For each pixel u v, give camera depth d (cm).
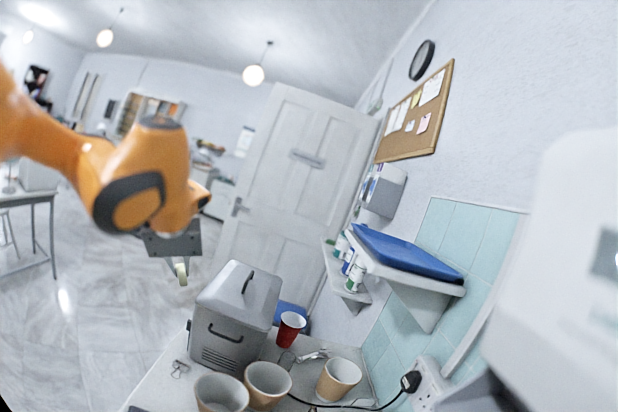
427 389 29.9
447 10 90.8
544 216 14.3
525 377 9.3
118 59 431.7
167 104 446.8
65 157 18.0
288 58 316.9
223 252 178.8
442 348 37.5
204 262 257.0
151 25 260.0
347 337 90.3
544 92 29.0
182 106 441.0
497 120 45.8
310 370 54.9
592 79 14.8
